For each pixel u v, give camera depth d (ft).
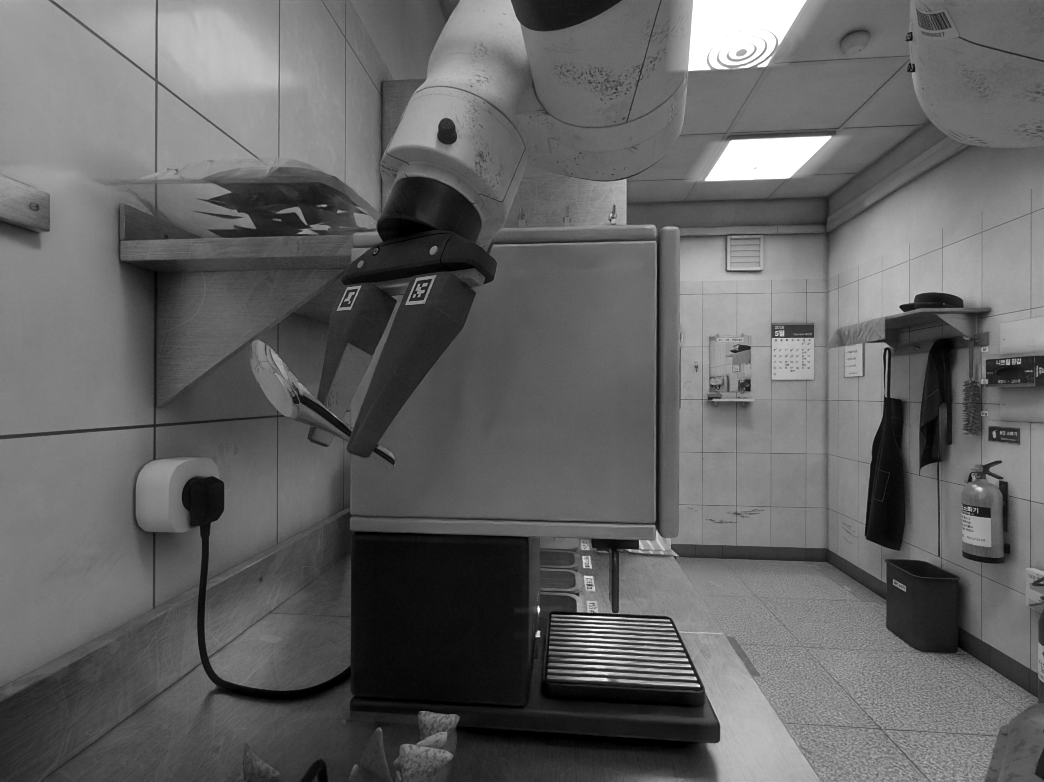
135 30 1.830
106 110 1.716
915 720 6.312
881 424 9.909
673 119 1.045
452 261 0.900
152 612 1.872
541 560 3.504
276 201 1.910
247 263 1.789
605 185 4.071
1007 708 6.560
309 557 2.940
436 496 1.619
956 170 8.238
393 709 1.630
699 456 12.573
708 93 8.071
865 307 10.737
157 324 1.922
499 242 1.609
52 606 1.541
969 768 5.503
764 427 12.430
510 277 1.598
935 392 8.274
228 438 2.341
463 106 0.992
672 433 1.550
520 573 1.593
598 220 4.075
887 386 9.639
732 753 1.563
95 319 1.679
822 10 6.315
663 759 1.536
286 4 2.811
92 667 1.595
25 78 1.459
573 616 2.149
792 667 7.529
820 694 6.852
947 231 8.428
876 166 10.372
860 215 10.932
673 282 1.551
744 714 1.754
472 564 1.607
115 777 1.456
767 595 10.226
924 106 0.968
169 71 1.987
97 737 1.613
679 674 1.719
